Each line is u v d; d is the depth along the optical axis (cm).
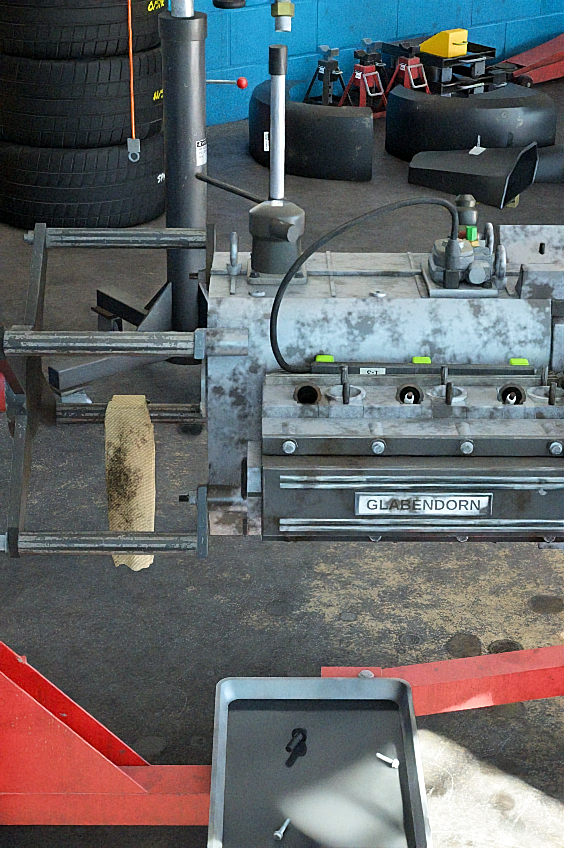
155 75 514.4
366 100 644.6
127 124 511.7
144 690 290.9
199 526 198.3
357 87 688.9
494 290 196.4
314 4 658.6
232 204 553.3
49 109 503.4
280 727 250.4
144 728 280.6
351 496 174.4
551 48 720.5
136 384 414.4
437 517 175.4
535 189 572.2
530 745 277.1
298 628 310.1
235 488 198.6
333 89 680.6
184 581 325.6
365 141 573.0
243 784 237.6
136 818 238.2
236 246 203.4
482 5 718.8
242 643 305.2
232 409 198.7
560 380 190.1
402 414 182.6
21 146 514.6
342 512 175.1
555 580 327.2
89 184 514.8
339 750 245.2
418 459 175.8
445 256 196.2
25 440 204.2
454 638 307.4
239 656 301.2
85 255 504.3
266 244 202.4
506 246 213.9
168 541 198.7
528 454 176.7
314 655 301.7
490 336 195.6
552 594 322.3
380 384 188.7
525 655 270.2
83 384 388.5
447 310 196.0
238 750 245.0
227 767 241.2
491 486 173.6
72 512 351.7
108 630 308.9
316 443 176.1
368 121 570.8
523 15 737.3
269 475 173.5
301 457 176.1
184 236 221.9
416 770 236.7
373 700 257.1
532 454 176.7
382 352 196.2
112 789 236.0
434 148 591.7
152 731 279.8
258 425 199.5
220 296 196.5
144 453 234.7
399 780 238.8
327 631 309.2
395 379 188.5
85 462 373.7
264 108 587.0
